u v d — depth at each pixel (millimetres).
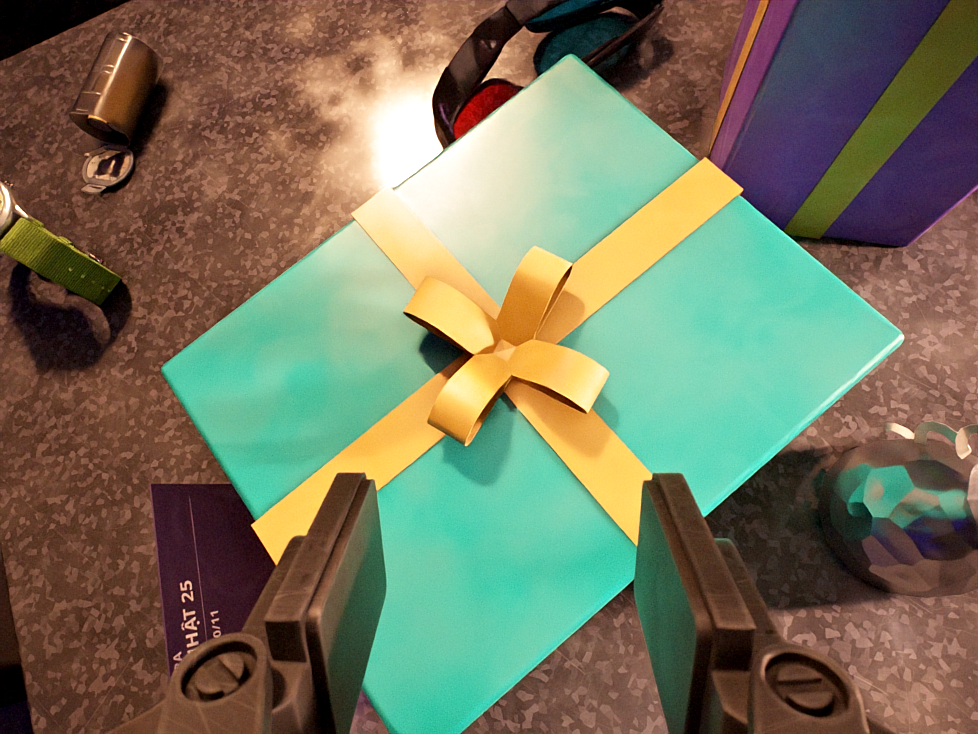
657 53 351
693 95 340
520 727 259
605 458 189
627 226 210
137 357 335
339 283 219
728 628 80
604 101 227
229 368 214
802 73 214
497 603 181
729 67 318
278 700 80
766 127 242
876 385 282
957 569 219
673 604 94
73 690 287
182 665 80
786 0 205
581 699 260
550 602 179
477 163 226
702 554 93
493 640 178
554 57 359
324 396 207
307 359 212
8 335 350
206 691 76
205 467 311
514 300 196
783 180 271
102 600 298
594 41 359
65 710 285
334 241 224
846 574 261
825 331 192
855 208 278
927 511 217
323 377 209
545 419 194
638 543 121
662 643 102
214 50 394
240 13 401
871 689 248
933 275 294
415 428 199
